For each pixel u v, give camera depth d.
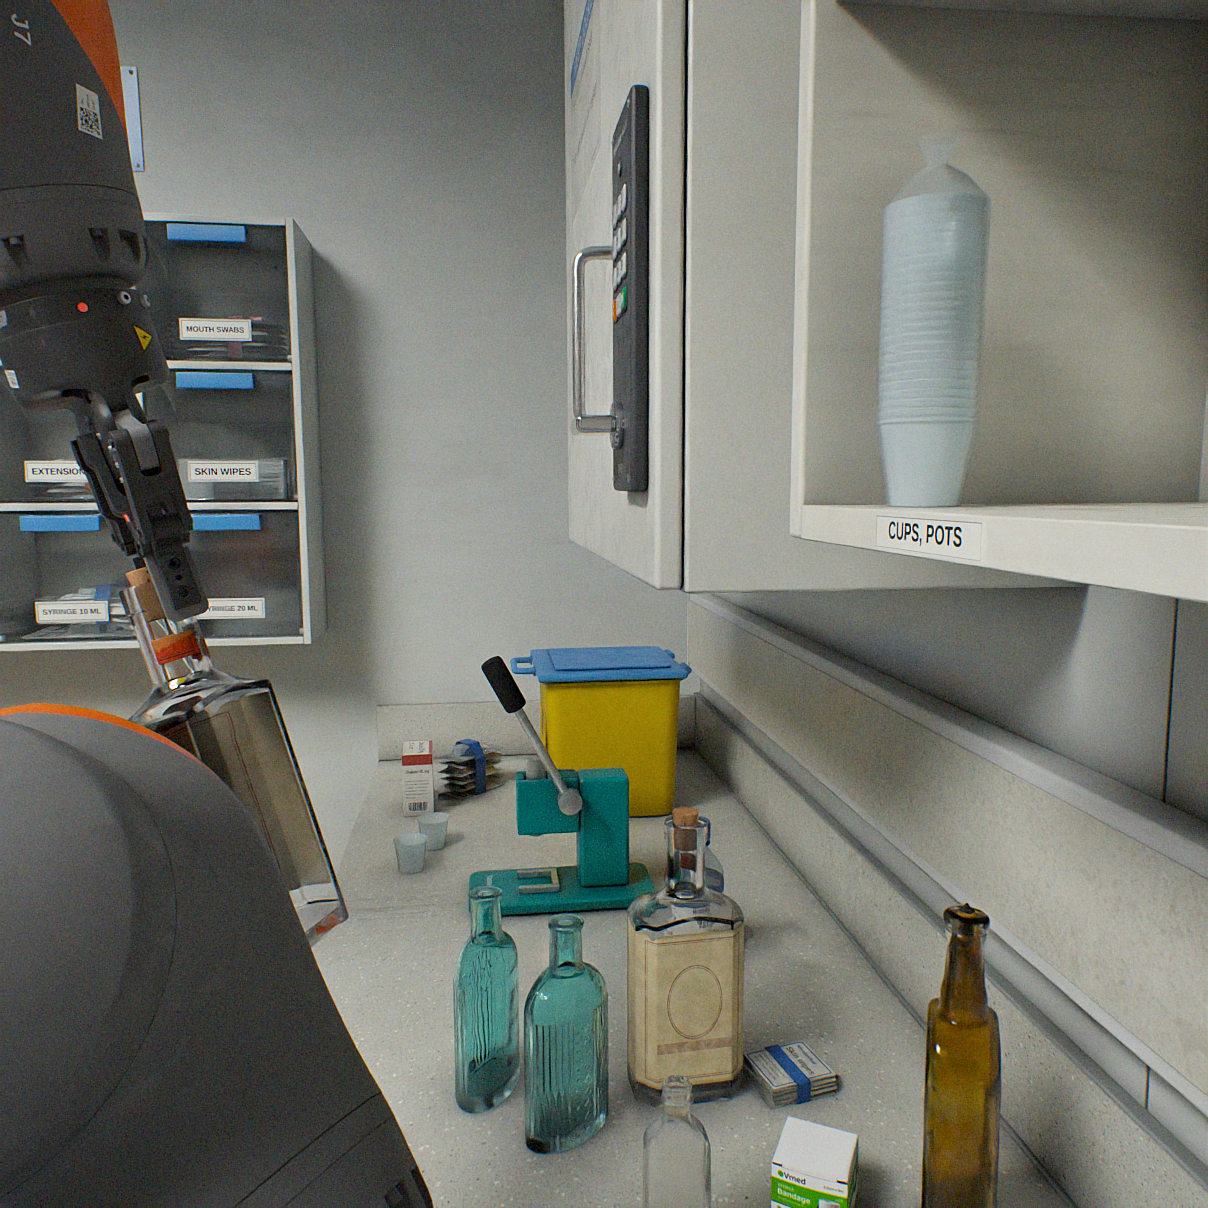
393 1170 0.230
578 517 1.058
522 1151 0.700
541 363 1.666
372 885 1.166
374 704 1.697
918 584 0.617
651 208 0.586
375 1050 0.826
